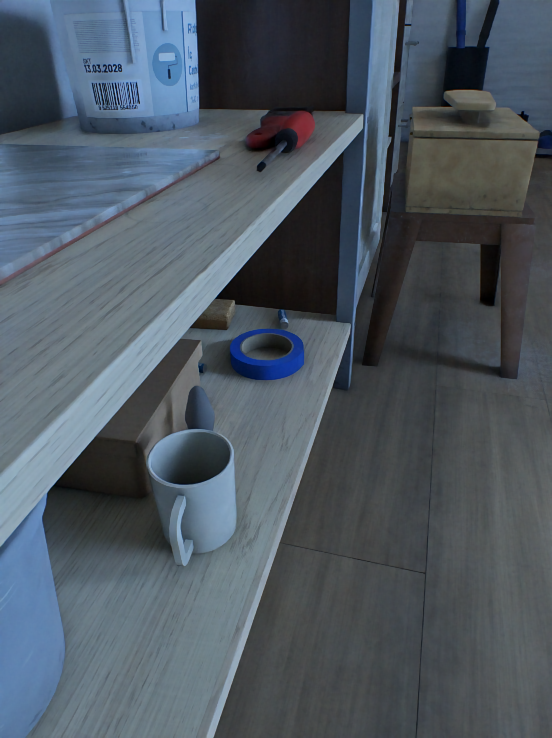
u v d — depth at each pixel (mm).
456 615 613
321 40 787
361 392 991
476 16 2702
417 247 1625
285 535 716
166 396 599
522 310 955
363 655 577
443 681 552
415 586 647
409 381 1018
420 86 2936
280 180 427
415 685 549
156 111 633
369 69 715
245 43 817
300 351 797
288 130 502
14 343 212
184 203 377
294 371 792
